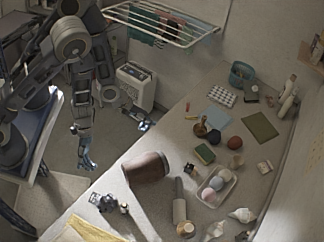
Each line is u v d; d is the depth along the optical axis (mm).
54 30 481
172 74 2142
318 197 508
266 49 1461
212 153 1099
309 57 1059
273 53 1444
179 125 1226
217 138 1141
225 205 962
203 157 1077
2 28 1479
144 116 849
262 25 1367
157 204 928
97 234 797
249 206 968
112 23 1937
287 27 1257
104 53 639
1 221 1401
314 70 995
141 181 897
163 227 864
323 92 985
